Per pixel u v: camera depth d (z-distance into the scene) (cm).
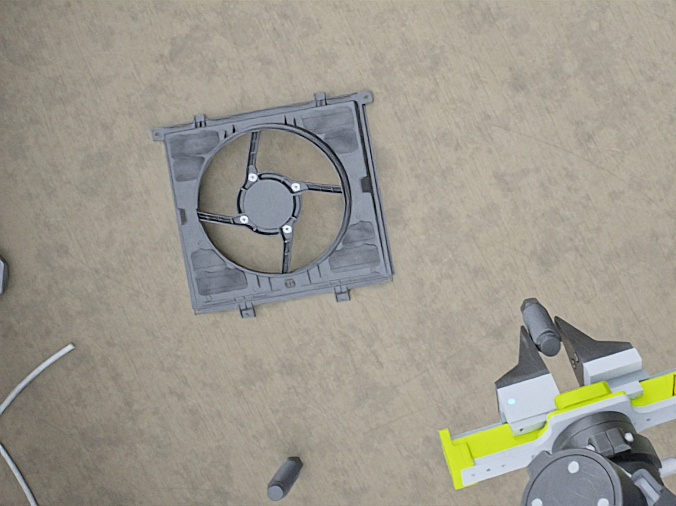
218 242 88.6
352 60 88.9
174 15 89.0
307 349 88.4
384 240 88.0
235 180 88.7
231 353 88.4
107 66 88.9
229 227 88.6
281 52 89.0
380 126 88.8
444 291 88.5
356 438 88.2
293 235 88.6
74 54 89.0
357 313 88.5
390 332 88.4
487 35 89.0
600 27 89.0
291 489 88.2
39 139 88.8
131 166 88.8
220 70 88.9
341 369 88.4
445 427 88.3
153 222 88.7
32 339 88.4
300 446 88.2
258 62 88.9
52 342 88.4
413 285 88.5
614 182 88.7
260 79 88.9
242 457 88.2
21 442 88.3
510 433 58.5
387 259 88.0
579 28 89.0
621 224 88.6
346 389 88.3
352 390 88.3
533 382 60.1
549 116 88.8
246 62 88.9
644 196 88.7
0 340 88.4
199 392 88.3
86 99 88.9
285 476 82.1
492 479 88.2
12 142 88.8
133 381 88.4
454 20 89.0
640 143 88.8
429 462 88.2
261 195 84.7
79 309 88.5
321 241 88.6
